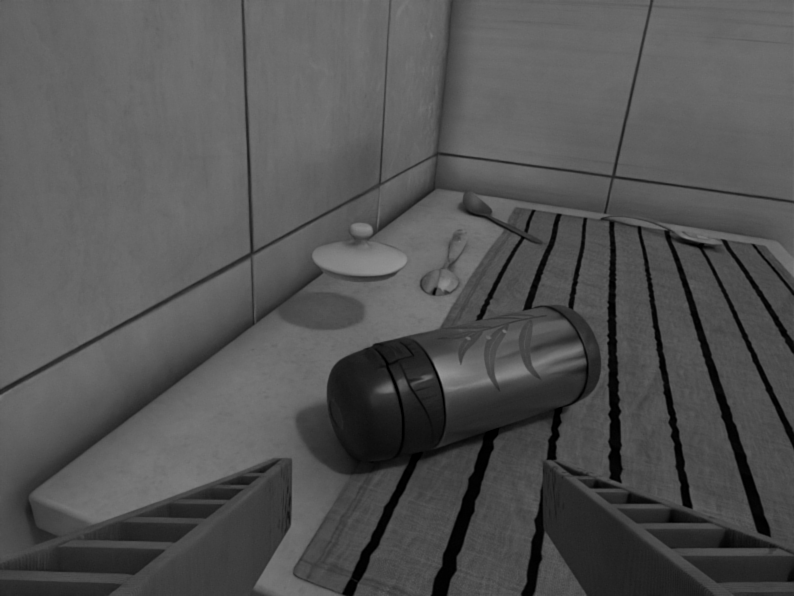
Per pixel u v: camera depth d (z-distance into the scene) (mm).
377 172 721
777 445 371
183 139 366
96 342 331
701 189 865
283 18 448
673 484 330
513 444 354
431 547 277
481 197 945
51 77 269
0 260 262
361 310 518
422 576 261
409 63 752
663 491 324
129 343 356
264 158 462
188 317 408
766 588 51
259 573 91
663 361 467
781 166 816
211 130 391
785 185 823
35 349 290
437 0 813
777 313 577
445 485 317
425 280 579
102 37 292
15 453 291
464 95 933
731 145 828
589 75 859
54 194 283
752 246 793
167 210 365
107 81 300
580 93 873
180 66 350
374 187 725
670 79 824
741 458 356
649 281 636
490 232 767
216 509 80
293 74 479
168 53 338
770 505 319
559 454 349
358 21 580
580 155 906
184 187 376
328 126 562
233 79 403
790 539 296
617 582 72
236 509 79
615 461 346
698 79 812
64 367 311
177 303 393
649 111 849
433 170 981
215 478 311
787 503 321
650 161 874
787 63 769
